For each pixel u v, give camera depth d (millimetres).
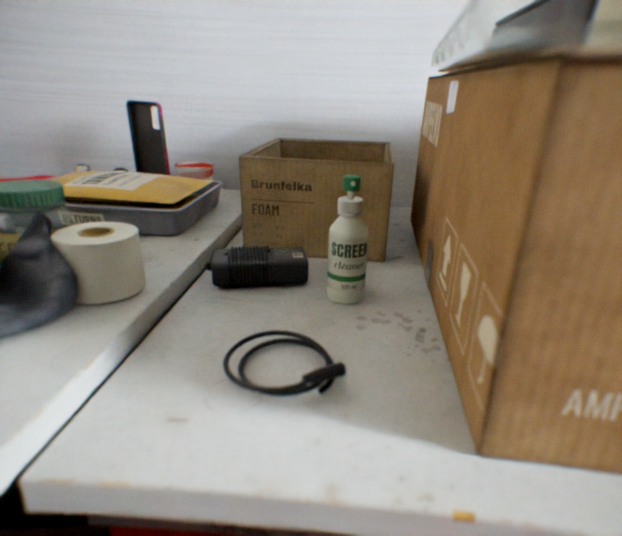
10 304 419
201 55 850
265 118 881
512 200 251
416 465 284
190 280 534
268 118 880
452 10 789
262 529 311
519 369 263
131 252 433
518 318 252
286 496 261
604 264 235
